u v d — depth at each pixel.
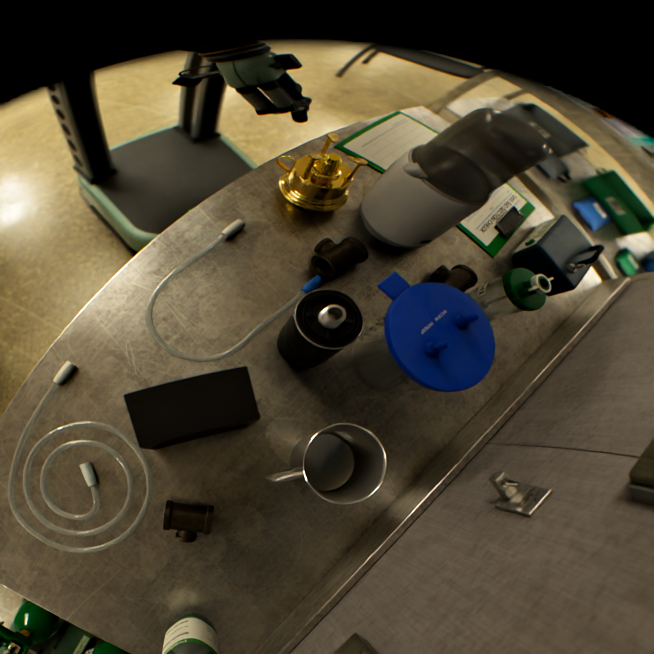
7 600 1.288
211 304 0.367
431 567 0.435
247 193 0.278
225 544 0.540
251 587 0.584
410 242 0.326
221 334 0.392
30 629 0.703
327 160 0.205
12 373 0.900
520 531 0.351
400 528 0.516
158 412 0.329
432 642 0.370
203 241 0.314
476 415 0.513
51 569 0.492
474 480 0.458
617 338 0.342
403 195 0.233
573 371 0.395
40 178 0.460
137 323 0.359
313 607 0.571
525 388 0.444
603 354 0.356
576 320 0.418
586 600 0.257
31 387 0.363
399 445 0.521
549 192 0.596
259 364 0.424
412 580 0.450
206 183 0.547
